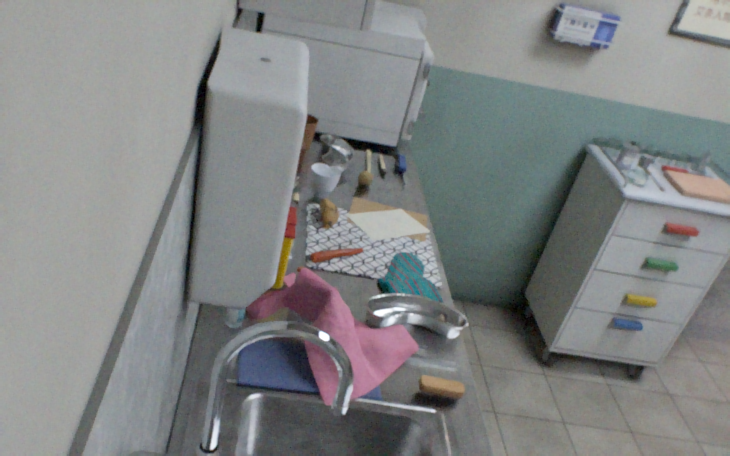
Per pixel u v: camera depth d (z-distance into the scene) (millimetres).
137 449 771
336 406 1071
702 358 3508
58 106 313
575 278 2953
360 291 1751
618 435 2908
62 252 359
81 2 323
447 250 3352
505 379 3070
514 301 3524
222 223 980
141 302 616
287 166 929
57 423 409
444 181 3141
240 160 924
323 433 1439
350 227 2001
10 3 240
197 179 954
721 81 2867
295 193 2080
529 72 2854
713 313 3906
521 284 3463
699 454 2906
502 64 2837
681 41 2776
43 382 363
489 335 3321
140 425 763
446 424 1416
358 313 1672
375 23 2349
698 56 2809
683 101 2918
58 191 334
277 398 1390
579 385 3136
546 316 3171
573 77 2864
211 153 919
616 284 2884
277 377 1429
